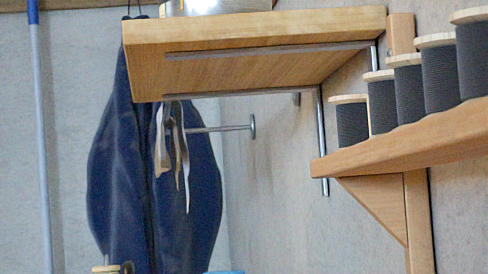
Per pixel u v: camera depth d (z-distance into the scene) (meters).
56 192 2.944
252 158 2.117
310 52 0.970
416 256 0.773
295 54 0.976
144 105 2.931
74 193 2.947
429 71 0.499
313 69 1.091
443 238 0.754
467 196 0.690
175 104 1.558
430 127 0.443
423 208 0.775
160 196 2.839
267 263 1.965
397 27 0.783
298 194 1.487
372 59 0.918
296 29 0.865
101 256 2.941
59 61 2.967
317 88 1.228
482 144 0.438
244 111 2.222
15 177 2.939
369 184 0.774
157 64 0.975
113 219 2.896
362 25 0.869
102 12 2.984
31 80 2.959
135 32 0.856
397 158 0.519
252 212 2.195
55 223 2.938
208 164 2.972
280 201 1.701
